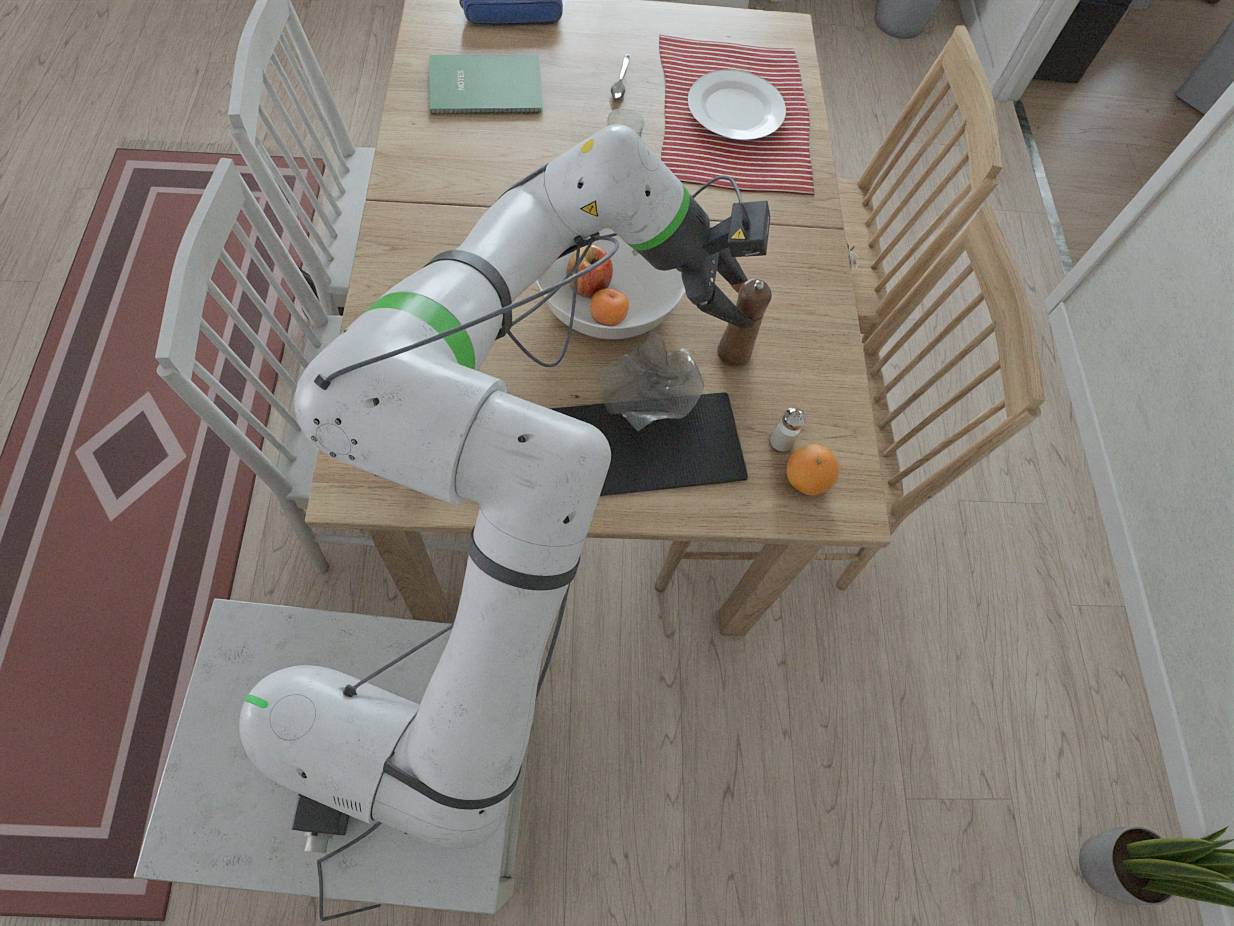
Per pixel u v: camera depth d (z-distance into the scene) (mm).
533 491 712
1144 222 2006
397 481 749
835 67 2797
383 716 892
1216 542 1743
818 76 1649
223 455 1990
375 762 862
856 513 1229
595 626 1886
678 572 1959
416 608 1719
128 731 1702
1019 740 1847
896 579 1995
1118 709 1896
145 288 2181
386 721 888
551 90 1569
